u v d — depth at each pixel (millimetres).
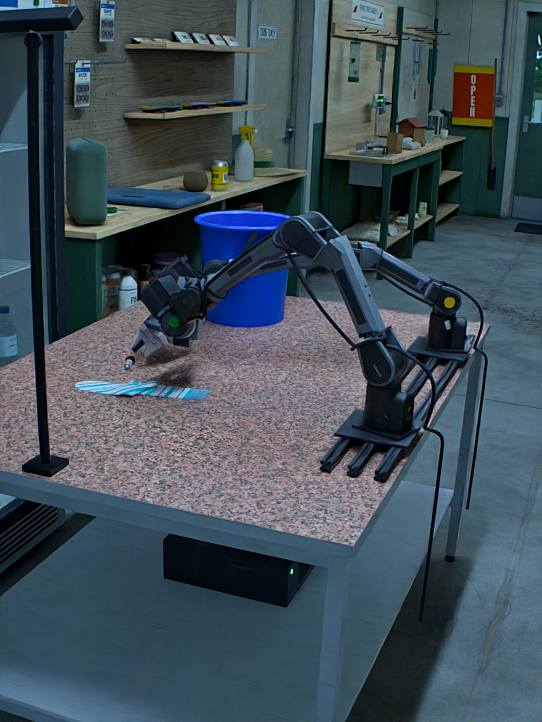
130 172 3771
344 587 1436
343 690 1889
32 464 1576
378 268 2150
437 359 2191
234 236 2326
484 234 8287
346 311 2626
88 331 2351
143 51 3657
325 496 1541
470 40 8670
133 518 1528
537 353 4925
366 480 1604
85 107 3353
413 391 1972
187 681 1894
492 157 8936
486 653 2408
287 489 1559
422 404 1901
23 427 1756
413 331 2471
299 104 5745
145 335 2139
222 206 3735
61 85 2368
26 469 1571
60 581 2223
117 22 3423
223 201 3735
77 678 1881
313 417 1864
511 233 8445
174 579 2251
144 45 3484
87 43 3266
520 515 3155
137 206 3344
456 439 3758
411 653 2401
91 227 2929
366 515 1484
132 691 1853
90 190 2882
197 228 3804
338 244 1655
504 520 3117
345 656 1999
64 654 1954
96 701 1816
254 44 4738
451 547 2828
